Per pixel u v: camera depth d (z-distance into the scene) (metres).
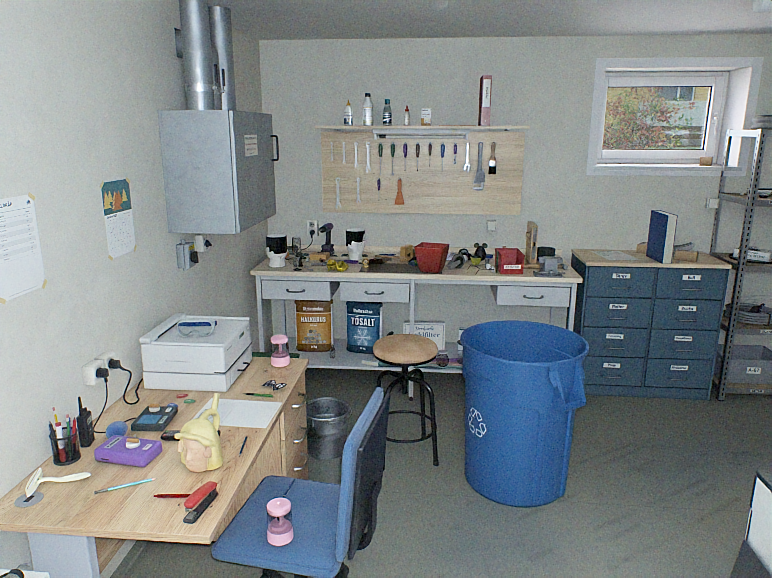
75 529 1.623
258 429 2.155
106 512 1.688
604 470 3.227
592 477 3.162
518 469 2.845
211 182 2.731
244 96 3.876
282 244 3.927
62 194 2.011
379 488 2.193
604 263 3.876
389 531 2.736
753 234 4.181
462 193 4.265
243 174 2.814
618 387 4.102
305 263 4.089
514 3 2.936
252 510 2.142
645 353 4.018
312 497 2.213
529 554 2.589
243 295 3.954
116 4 2.318
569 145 4.144
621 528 2.758
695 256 3.878
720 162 4.313
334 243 4.476
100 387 2.271
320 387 4.260
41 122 1.896
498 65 4.055
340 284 3.897
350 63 4.140
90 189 2.174
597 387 4.116
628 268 3.880
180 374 2.459
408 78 4.130
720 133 4.312
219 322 2.714
